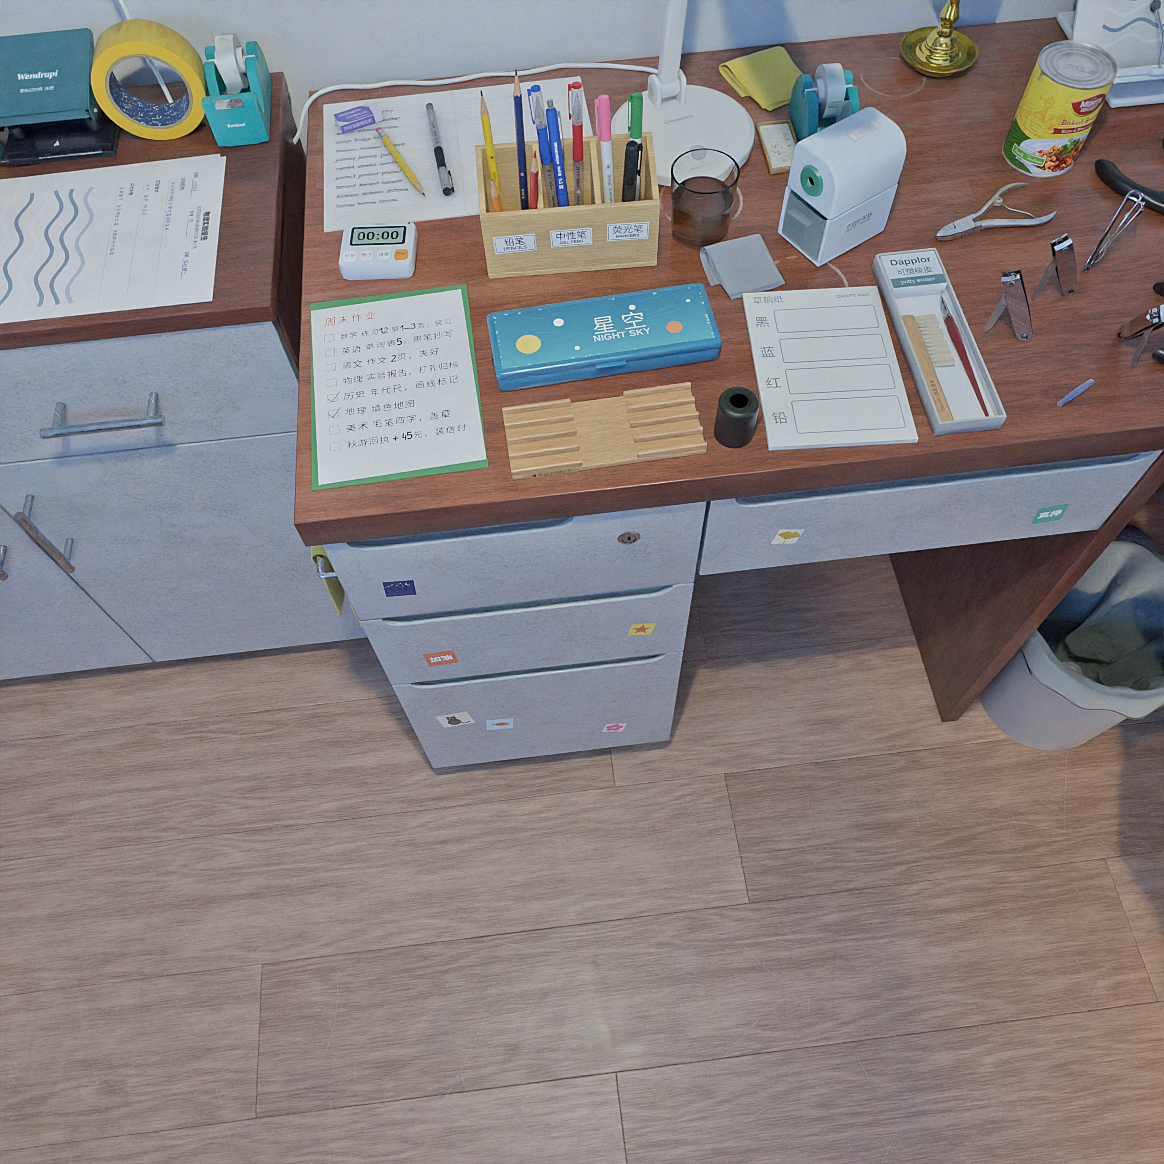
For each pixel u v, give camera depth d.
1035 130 0.979
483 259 0.981
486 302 0.952
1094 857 1.403
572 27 1.111
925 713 1.518
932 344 0.898
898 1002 1.318
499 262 0.949
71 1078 1.304
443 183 1.027
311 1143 1.258
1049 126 0.967
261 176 1.008
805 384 0.882
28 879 1.435
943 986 1.326
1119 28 1.011
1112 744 1.485
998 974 1.331
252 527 1.240
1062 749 1.474
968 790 1.457
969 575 1.347
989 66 1.108
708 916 1.380
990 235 0.975
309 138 1.083
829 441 0.850
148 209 0.988
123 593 1.343
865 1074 1.277
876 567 1.648
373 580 0.939
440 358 0.916
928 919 1.369
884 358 0.894
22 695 1.581
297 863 1.435
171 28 1.061
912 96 1.086
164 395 1.013
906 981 1.330
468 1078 1.289
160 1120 1.276
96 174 1.017
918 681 1.545
